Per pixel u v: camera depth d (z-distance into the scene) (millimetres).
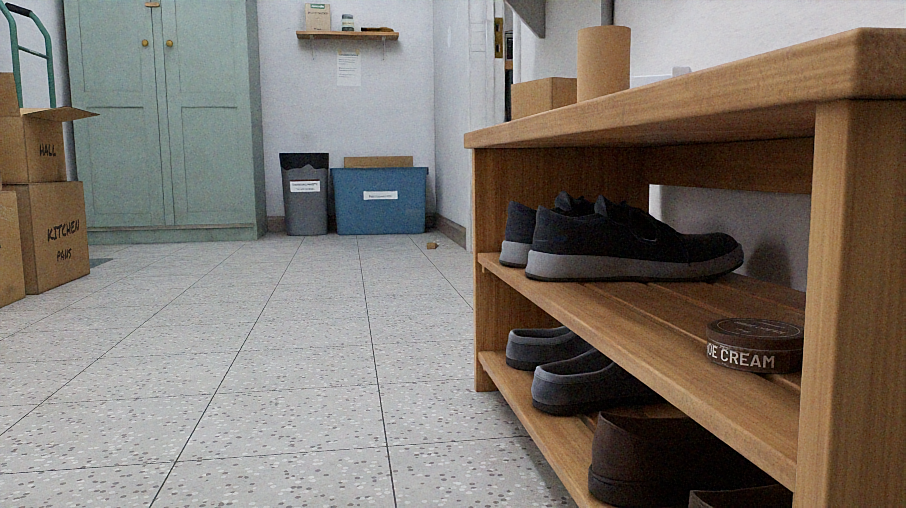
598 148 1250
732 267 923
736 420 424
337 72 4389
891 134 313
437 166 4446
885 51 288
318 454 1008
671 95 451
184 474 947
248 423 1133
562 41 1842
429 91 4494
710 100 403
